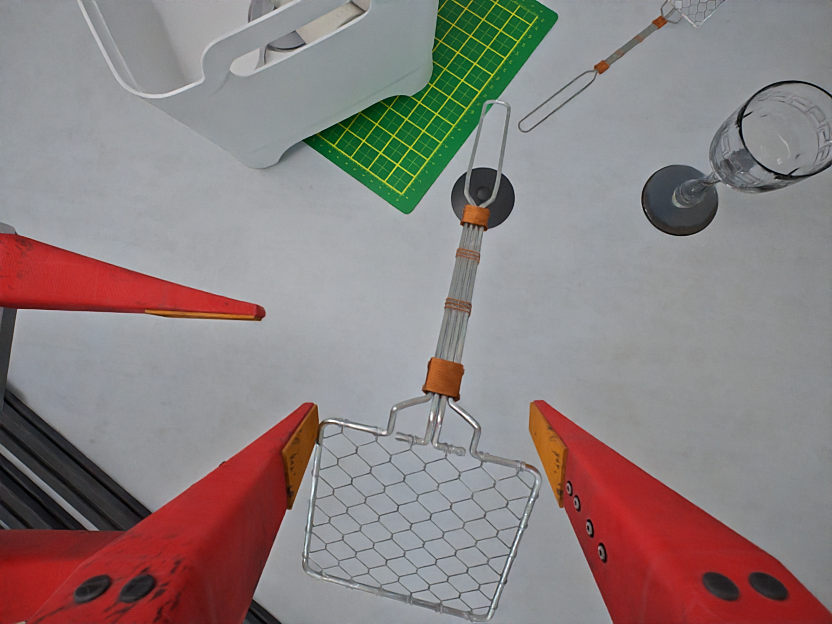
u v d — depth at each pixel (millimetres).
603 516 85
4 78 544
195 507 82
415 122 496
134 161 519
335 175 499
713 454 440
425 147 492
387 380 471
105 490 460
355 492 462
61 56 541
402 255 484
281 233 497
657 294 460
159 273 503
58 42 543
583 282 466
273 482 101
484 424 459
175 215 509
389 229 488
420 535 453
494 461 127
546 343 463
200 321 493
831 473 430
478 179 477
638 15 492
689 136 474
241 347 487
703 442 442
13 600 117
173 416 485
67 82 537
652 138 477
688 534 72
